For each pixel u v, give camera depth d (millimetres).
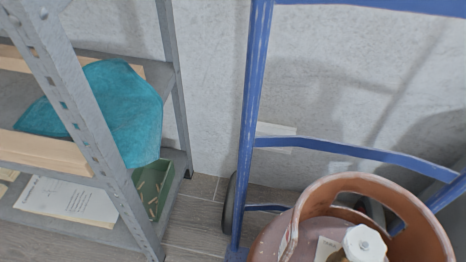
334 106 740
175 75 724
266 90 746
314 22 588
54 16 310
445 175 483
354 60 633
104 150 457
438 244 372
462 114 677
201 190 1081
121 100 655
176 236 979
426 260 393
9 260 927
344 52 624
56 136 594
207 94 803
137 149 580
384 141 794
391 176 900
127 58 745
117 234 850
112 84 665
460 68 595
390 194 420
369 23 566
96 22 700
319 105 749
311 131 826
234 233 822
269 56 669
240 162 553
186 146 953
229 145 961
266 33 344
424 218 390
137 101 653
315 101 742
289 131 816
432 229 381
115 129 603
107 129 455
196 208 1039
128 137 589
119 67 657
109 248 953
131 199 593
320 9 565
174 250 952
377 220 816
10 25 292
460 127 706
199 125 912
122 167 528
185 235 982
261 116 822
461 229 560
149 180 953
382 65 626
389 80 648
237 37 650
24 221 870
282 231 518
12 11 281
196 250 954
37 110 629
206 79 762
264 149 872
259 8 319
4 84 683
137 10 652
